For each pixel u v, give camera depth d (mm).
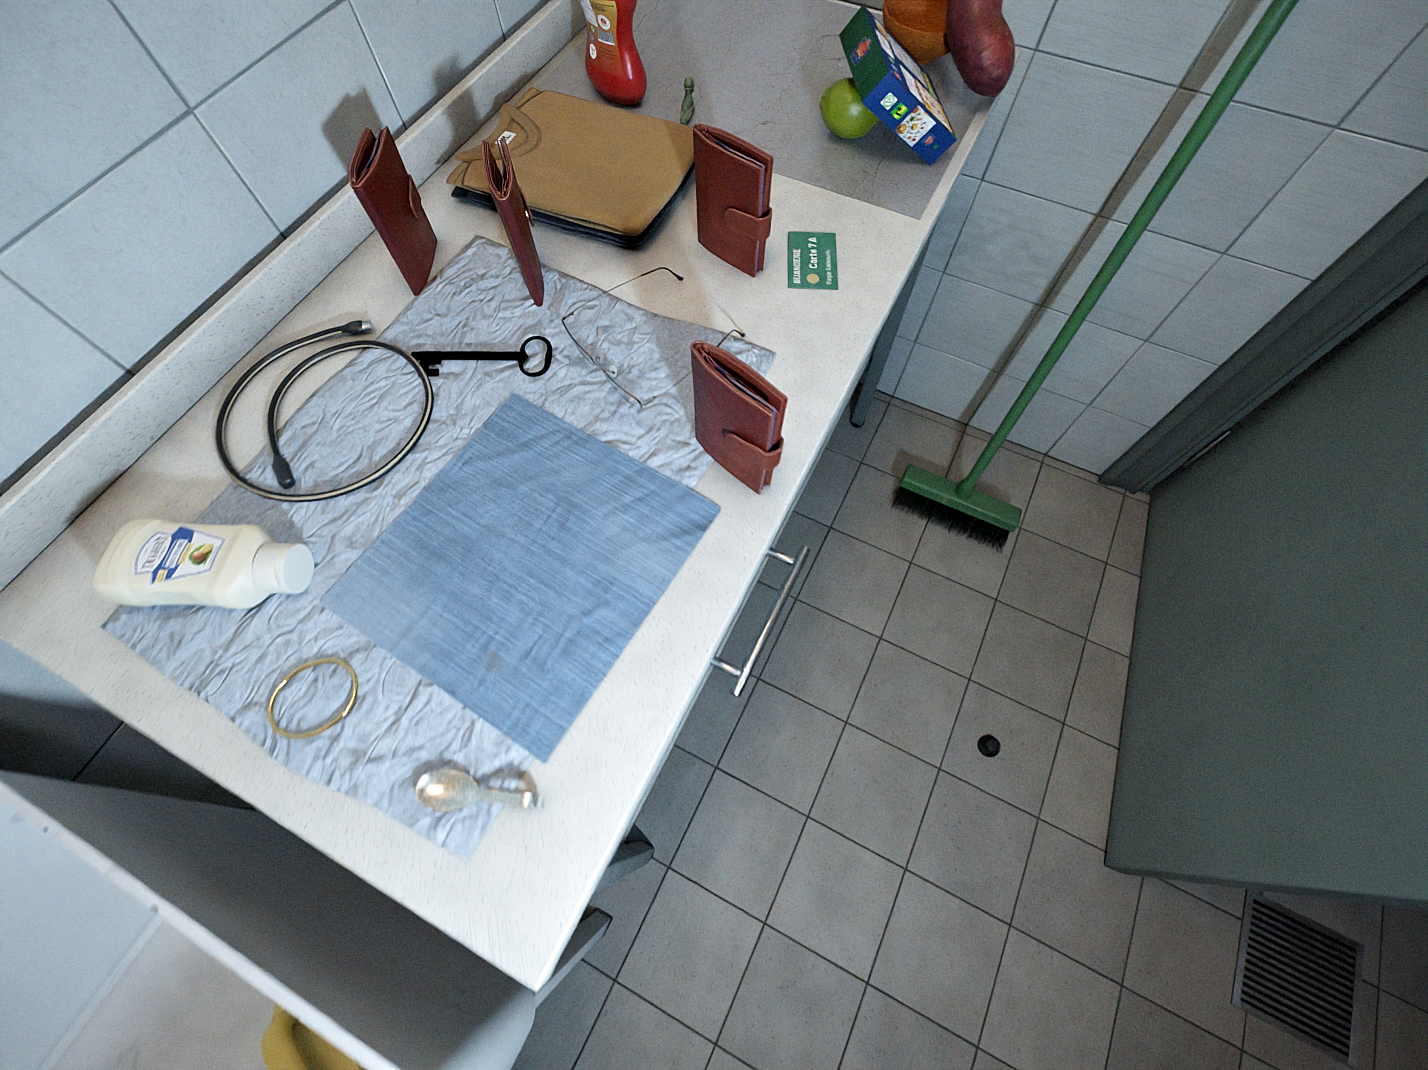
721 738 1295
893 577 1441
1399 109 795
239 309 615
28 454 539
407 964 552
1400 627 779
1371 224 902
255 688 497
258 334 642
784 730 1301
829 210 723
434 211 727
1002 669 1350
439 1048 443
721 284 676
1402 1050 1072
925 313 1388
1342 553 905
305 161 646
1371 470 907
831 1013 1100
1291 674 917
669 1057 1076
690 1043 1084
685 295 670
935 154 740
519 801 444
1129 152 965
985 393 1499
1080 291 1183
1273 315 1063
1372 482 898
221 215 597
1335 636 867
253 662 506
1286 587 986
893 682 1341
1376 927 1147
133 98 504
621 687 496
